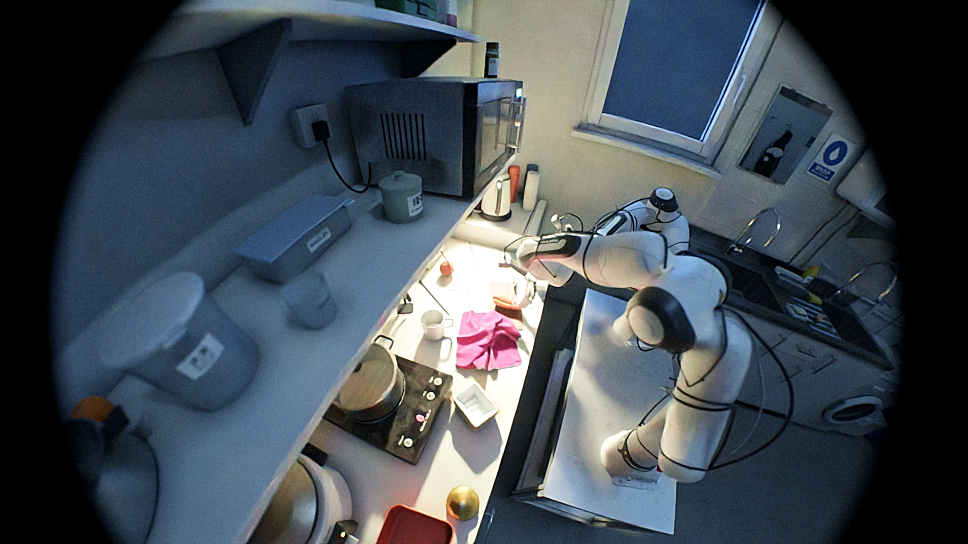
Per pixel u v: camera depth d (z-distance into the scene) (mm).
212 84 270
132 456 170
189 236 332
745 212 1063
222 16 145
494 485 1216
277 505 381
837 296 995
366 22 310
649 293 346
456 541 521
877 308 928
